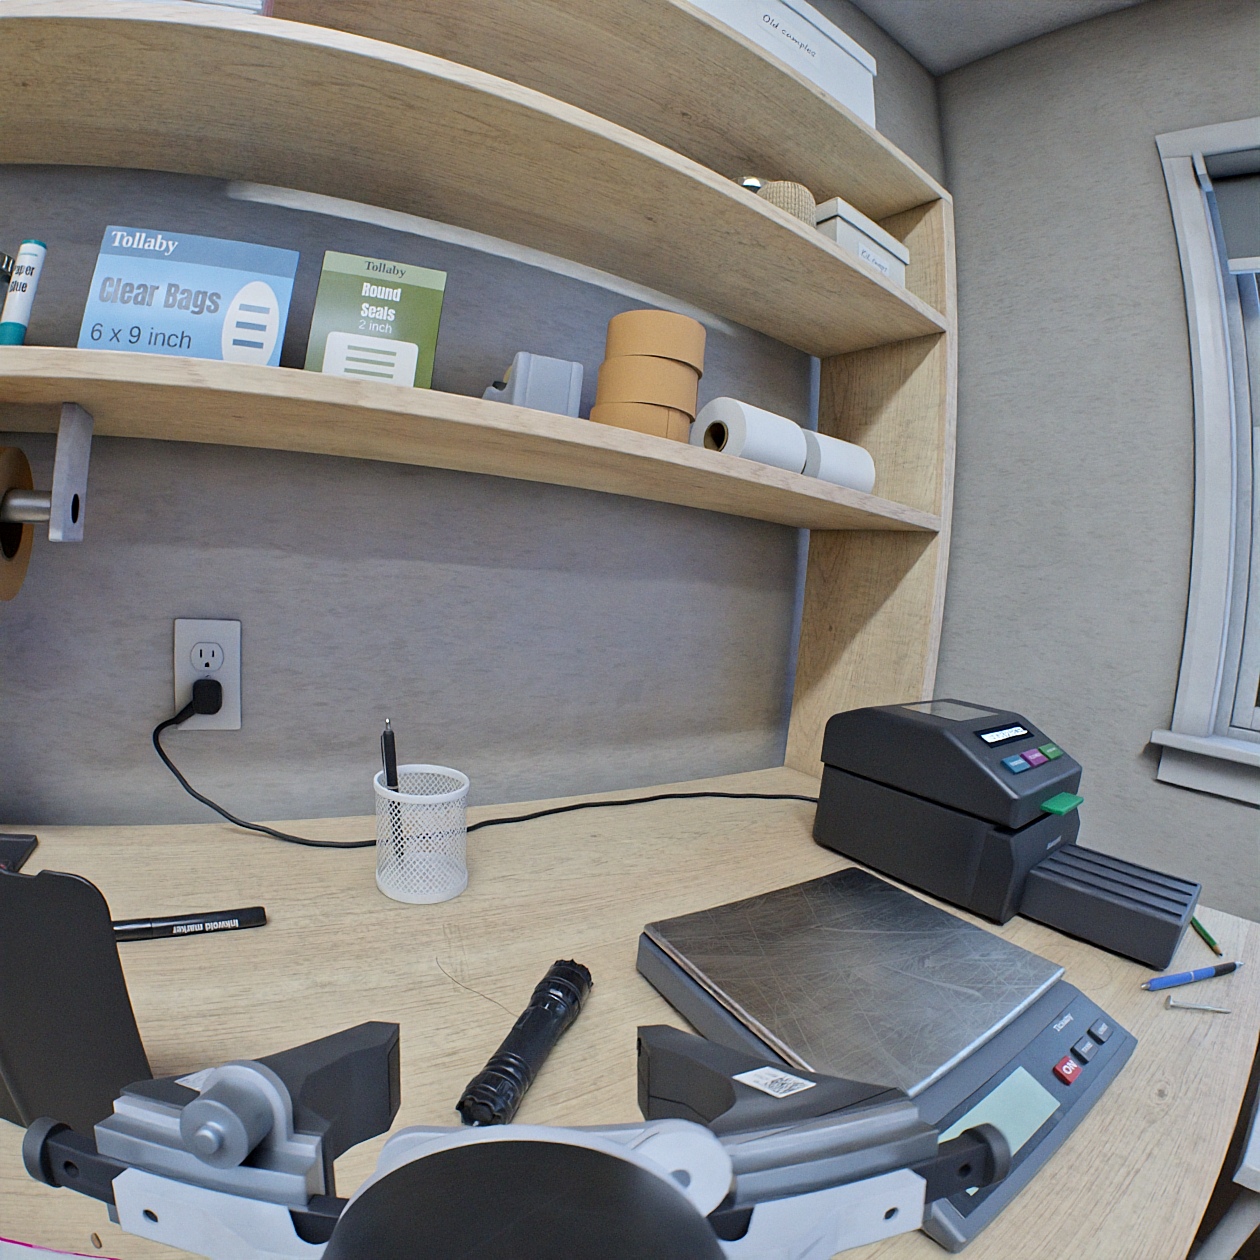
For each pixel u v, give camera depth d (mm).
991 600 1157
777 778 926
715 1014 334
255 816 601
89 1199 143
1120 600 932
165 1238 53
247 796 595
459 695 720
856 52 616
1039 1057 276
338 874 504
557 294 718
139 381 301
